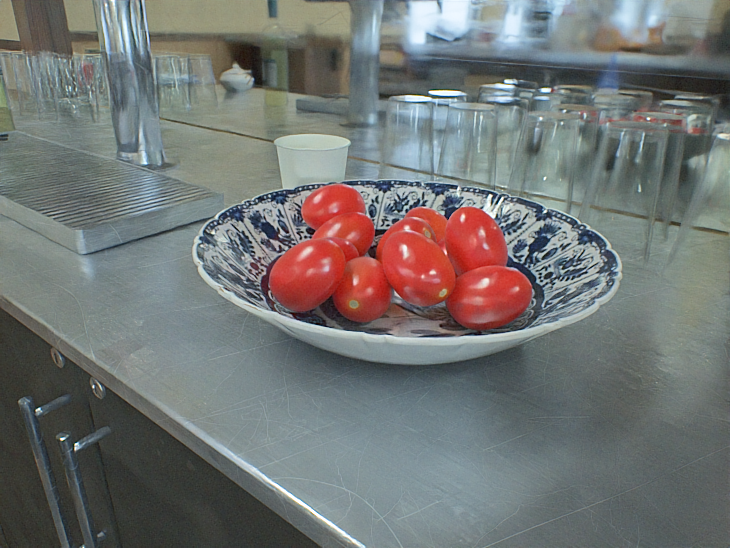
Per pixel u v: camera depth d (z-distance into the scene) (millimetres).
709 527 285
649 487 309
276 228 543
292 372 402
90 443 492
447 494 301
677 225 756
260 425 348
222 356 418
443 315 462
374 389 386
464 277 426
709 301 528
